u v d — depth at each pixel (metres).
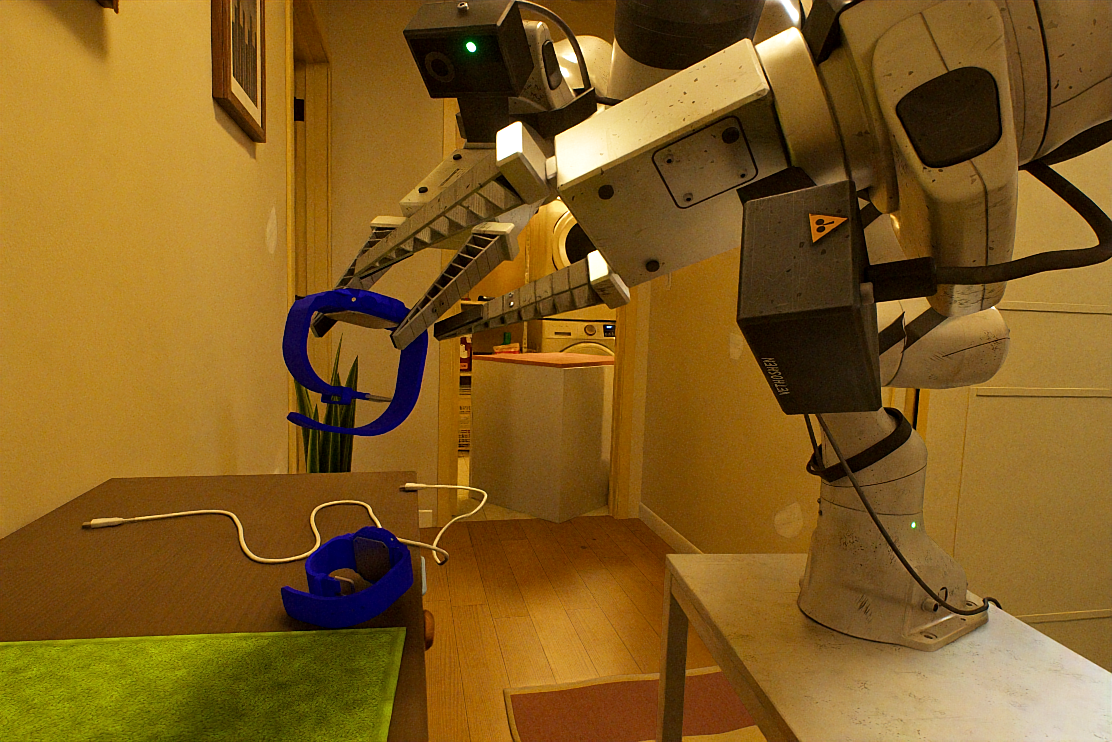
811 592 0.746
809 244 0.175
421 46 0.378
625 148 0.231
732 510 2.253
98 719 0.290
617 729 1.508
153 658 0.342
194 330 1.020
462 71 0.384
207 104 1.072
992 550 1.646
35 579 0.444
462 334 0.335
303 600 0.390
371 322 0.329
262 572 0.469
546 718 1.536
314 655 0.351
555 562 2.537
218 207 1.139
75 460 0.659
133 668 0.332
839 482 0.715
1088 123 0.200
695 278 2.565
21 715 0.291
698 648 1.905
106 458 0.727
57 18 0.617
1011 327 1.587
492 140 0.413
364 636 0.373
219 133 1.140
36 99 0.584
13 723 0.286
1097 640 1.748
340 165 2.661
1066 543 1.692
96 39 0.693
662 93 0.235
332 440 1.137
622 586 2.330
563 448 2.987
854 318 0.163
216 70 1.093
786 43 0.216
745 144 0.226
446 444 2.873
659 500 2.906
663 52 0.427
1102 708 0.577
